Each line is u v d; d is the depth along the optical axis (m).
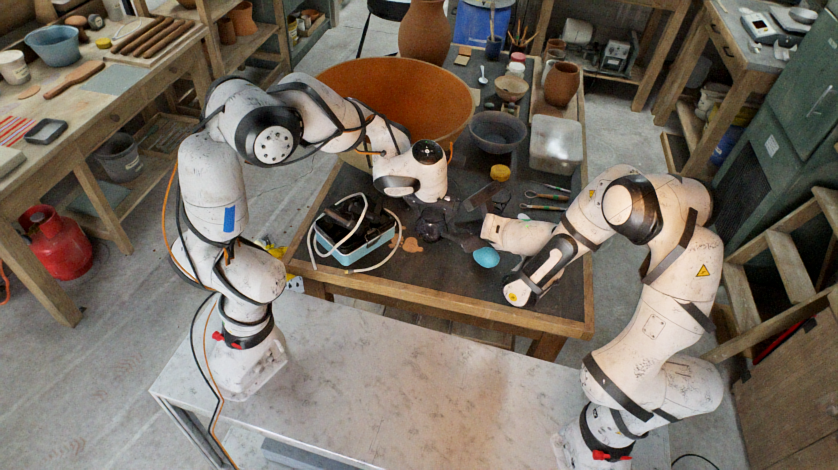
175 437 1.727
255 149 0.749
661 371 0.811
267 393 1.142
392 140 1.109
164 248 2.342
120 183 2.414
